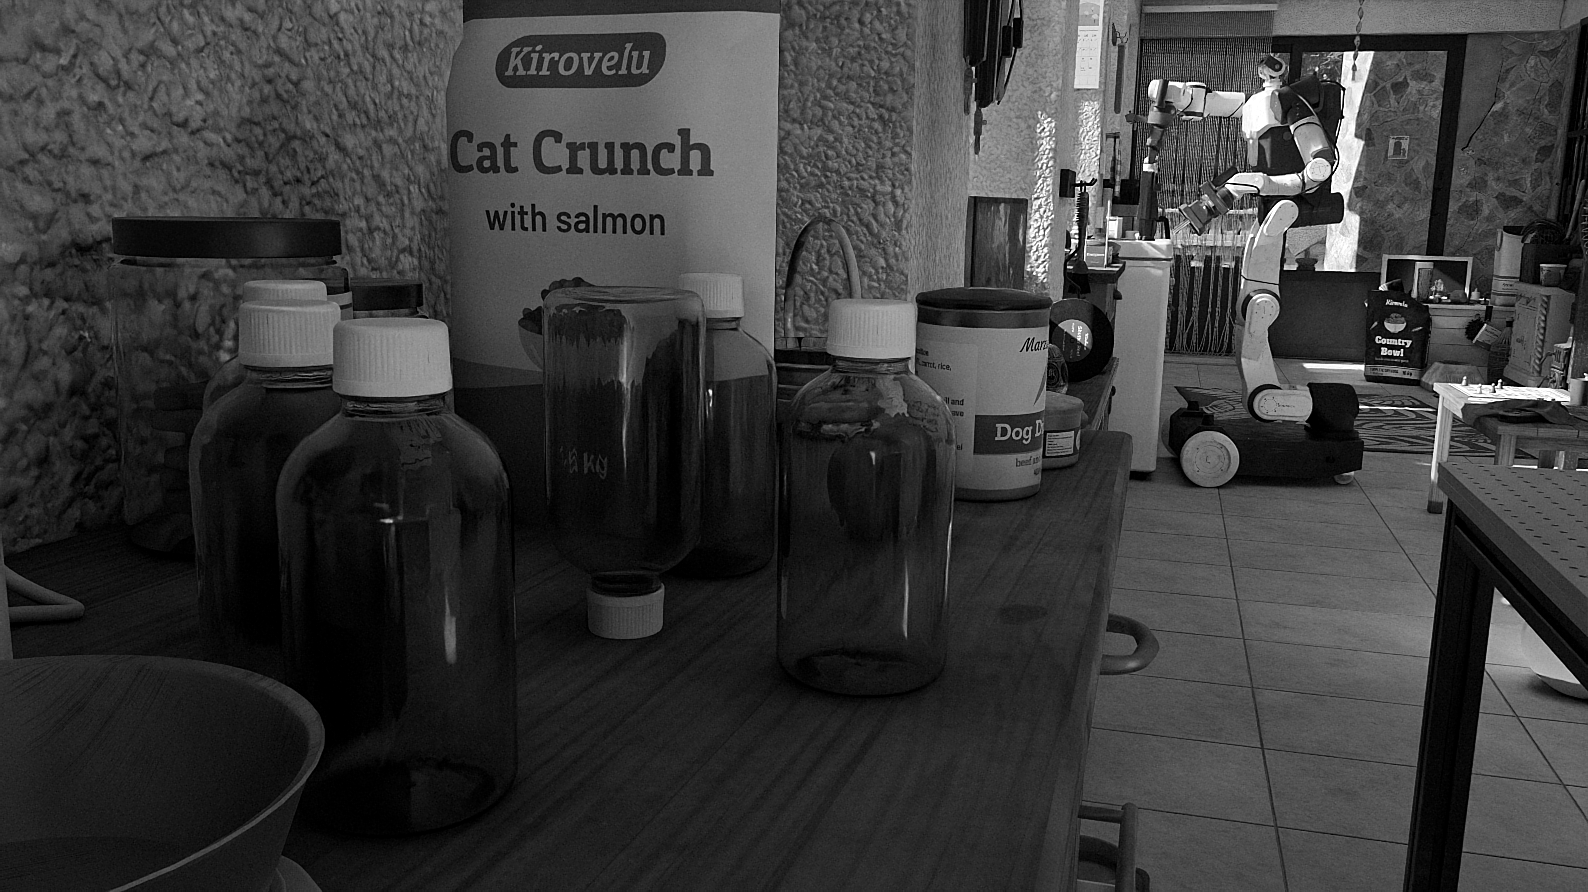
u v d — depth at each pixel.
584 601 0.563
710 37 0.629
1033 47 3.333
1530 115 8.312
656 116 0.626
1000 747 0.420
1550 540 1.096
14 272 0.620
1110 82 6.935
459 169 0.672
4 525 0.625
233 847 0.245
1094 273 3.841
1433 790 1.441
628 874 0.337
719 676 0.478
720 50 0.624
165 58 0.703
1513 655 3.028
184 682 0.327
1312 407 4.888
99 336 0.672
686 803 0.377
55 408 0.650
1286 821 2.185
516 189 0.659
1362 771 2.386
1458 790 1.434
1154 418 4.805
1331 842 2.115
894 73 1.484
